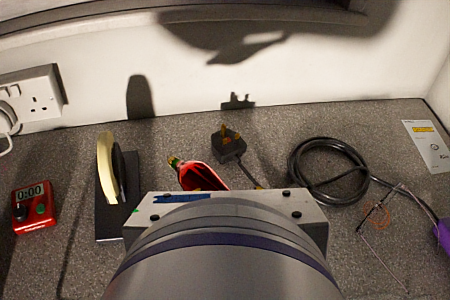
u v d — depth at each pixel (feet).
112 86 1.577
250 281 0.239
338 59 1.769
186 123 1.797
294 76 1.812
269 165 1.652
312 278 0.275
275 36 1.564
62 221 1.325
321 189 1.578
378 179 1.625
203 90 1.751
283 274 0.260
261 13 1.373
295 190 0.733
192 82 1.689
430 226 1.456
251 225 0.348
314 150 1.747
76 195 1.426
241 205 0.405
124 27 1.277
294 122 1.879
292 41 1.609
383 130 1.919
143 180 1.525
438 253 1.344
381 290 1.223
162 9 1.275
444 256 1.331
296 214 0.581
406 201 1.560
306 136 1.813
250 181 1.577
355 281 1.255
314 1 1.504
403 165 1.734
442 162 1.784
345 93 2.020
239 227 0.340
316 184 1.558
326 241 0.554
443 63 1.968
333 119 1.933
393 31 1.658
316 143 1.757
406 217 1.491
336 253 1.347
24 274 1.119
